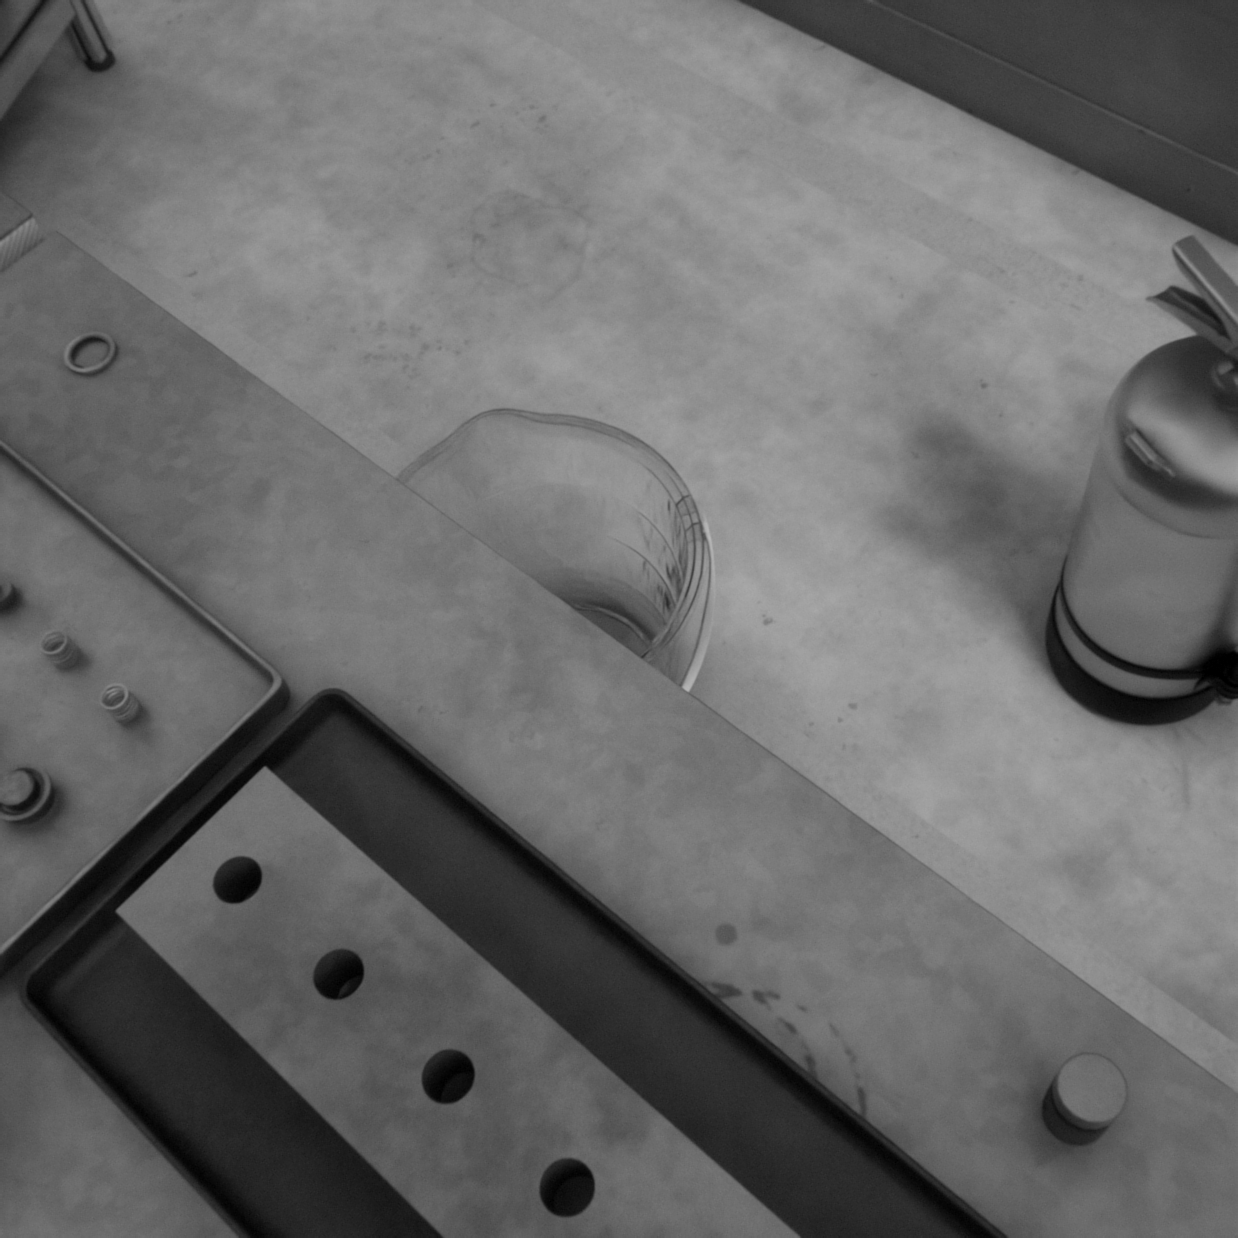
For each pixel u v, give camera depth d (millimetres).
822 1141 514
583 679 613
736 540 1659
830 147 1941
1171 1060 519
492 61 2080
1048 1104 500
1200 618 1324
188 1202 525
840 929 552
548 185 1953
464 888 570
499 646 624
